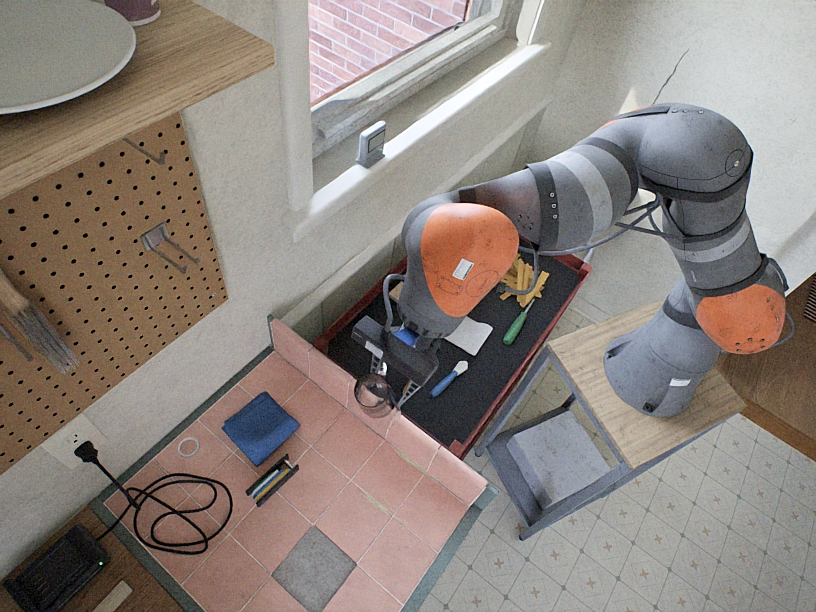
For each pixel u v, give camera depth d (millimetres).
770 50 1440
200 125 668
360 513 995
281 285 1083
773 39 1420
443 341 1338
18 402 644
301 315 1202
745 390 2378
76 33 391
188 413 1064
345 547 955
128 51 370
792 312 2724
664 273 2111
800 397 2395
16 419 657
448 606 1698
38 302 588
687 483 2066
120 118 353
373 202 1220
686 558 1887
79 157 344
